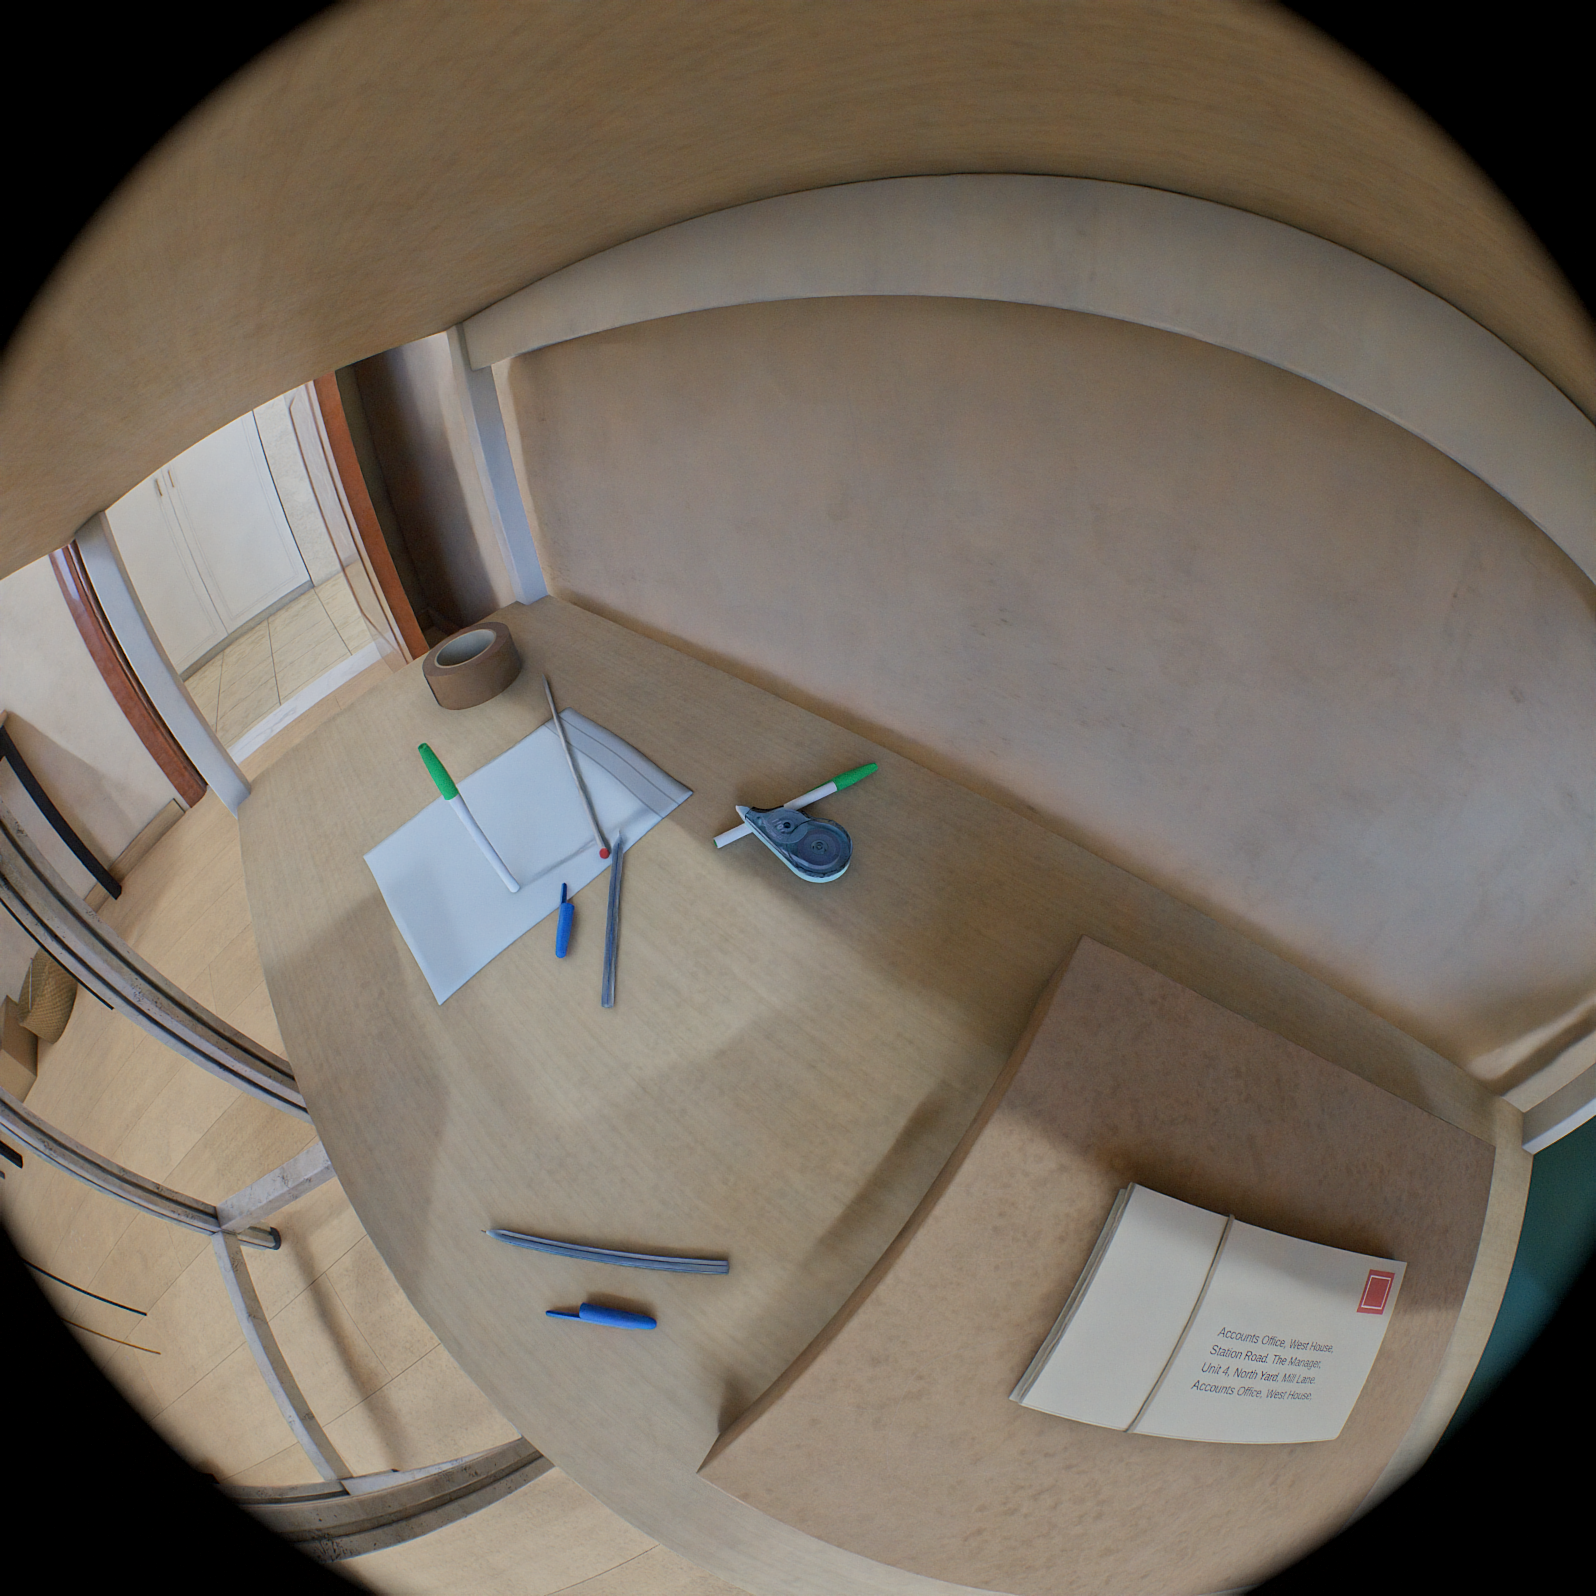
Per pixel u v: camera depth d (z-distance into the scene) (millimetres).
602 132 88
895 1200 241
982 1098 278
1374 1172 146
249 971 699
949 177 150
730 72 61
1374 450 149
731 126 101
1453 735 183
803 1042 308
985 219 159
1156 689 336
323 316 170
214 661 1798
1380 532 172
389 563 791
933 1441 113
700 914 372
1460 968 219
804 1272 215
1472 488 110
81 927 141
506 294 355
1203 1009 243
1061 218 140
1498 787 163
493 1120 266
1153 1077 222
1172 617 299
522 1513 175
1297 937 342
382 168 55
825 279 226
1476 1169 104
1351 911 293
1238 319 126
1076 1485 79
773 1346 185
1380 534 172
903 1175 251
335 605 1931
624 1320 185
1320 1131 177
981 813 427
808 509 439
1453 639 161
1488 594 129
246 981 683
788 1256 221
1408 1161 139
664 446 492
